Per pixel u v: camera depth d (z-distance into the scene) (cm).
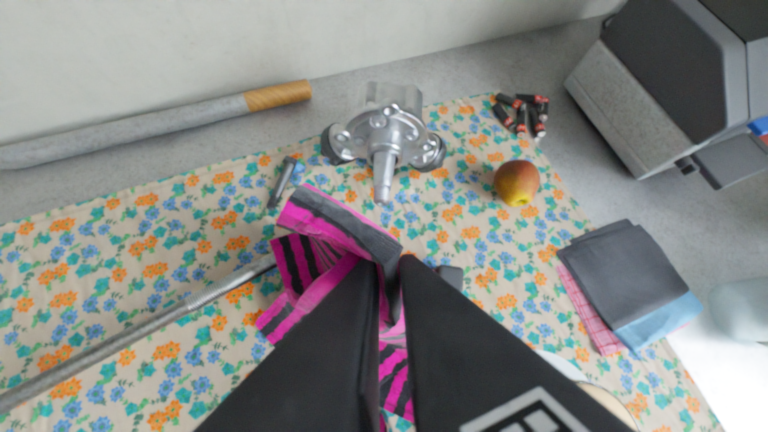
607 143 49.9
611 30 43.0
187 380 32.1
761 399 36.5
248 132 44.7
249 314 35.2
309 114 46.9
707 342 38.6
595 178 47.0
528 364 5.6
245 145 43.8
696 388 36.3
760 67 35.1
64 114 39.7
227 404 5.6
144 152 42.0
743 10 41.9
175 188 40.3
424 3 45.5
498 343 6.2
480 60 54.8
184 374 32.3
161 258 36.7
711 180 41.6
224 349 33.6
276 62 44.8
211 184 41.0
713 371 37.3
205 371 32.6
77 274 35.2
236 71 43.6
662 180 48.0
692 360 37.6
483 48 56.1
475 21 52.3
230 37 39.2
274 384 5.9
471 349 6.2
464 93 51.4
